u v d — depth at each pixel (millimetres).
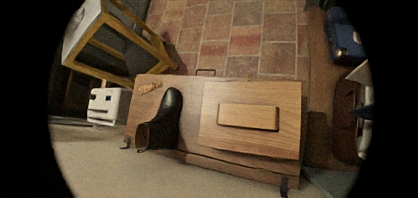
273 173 511
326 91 814
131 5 1333
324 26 807
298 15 1000
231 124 437
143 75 805
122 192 333
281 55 1002
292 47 984
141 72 1169
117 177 406
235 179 571
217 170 581
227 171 567
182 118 674
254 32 1098
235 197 418
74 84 1297
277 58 1008
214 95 512
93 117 878
